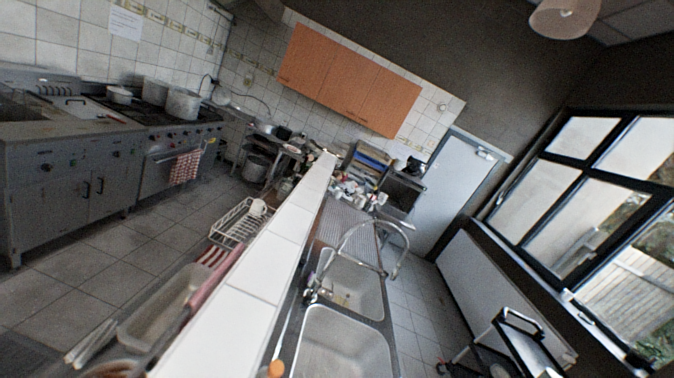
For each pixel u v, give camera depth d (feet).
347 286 5.227
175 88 7.557
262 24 10.444
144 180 6.654
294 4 10.085
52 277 4.697
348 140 11.761
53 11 4.922
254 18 9.502
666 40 7.403
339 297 4.976
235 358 1.299
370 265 5.075
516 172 11.228
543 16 6.373
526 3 9.236
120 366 1.878
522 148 11.050
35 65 4.933
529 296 7.897
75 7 5.231
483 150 11.197
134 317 2.111
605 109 8.697
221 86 11.493
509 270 9.038
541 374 4.658
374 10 9.859
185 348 1.234
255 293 1.722
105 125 5.026
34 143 3.738
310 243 4.746
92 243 5.676
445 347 8.041
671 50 7.147
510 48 9.792
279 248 2.283
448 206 12.335
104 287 4.974
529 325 6.936
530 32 9.534
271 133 11.122
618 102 8.005
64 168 4.373
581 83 9.797
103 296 4.822
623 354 5.397
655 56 7.517
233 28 10.617
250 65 11.068
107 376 1.880
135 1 6.365
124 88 6.959
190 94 7.903
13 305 4.055
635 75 7.855
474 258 10.211
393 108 10.045
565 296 6.783
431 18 9.742
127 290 5.132
